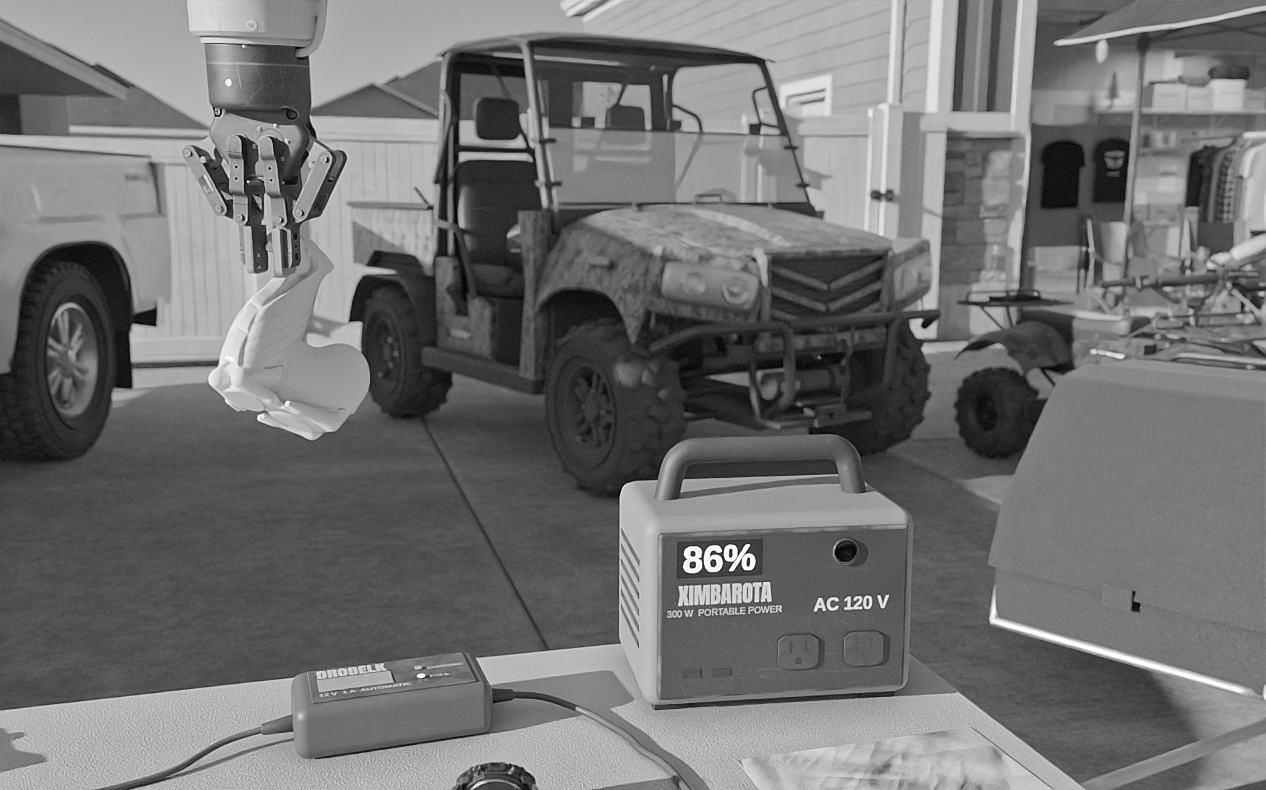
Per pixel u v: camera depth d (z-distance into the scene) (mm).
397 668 980
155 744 949
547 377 4776
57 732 972
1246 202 10281
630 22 17273
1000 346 9215
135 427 5970
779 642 990
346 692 935
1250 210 10297
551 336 4863
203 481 4913
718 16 13752
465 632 3234
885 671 1012
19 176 4811
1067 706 2812
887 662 1011
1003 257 9516
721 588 977
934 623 3326
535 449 5494
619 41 5176
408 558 3875
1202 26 7655
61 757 930
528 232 4814
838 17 10762
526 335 4900
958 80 9209
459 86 5696
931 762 920
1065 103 17482
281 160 937
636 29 16977
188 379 7446
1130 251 9715
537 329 4858
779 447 1035
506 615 3361
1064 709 2796
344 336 8143
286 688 1050
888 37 9895
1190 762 2555
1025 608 2803
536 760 918
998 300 5642
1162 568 2584
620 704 1016
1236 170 10317
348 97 16749
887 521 999
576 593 3544
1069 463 2824
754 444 1032
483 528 4263
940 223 9298
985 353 8817
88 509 4469
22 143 7468
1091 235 9572
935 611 3420
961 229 9354
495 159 5783
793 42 11743
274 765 913
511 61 5771
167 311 7839
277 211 948
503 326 5370
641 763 914
